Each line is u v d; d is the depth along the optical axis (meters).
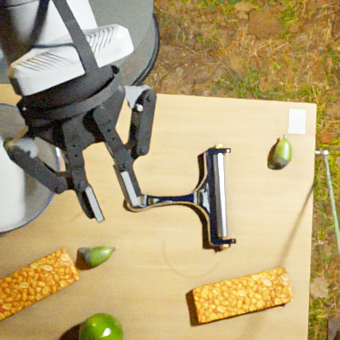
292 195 0.998
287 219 0.995
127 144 0.684
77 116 0.638
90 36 0.569
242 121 1.001
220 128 0.997
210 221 0.970
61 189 0.652
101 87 0.639
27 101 0.612
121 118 0.985
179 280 0.972
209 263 0.978
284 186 0.999
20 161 0.628
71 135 0.632
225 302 0.961
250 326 0.975
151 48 1.627
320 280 1.700
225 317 0.973
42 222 0.961
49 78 0.549
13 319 0.945
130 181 0.683
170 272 0.972
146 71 1.678
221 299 0.961
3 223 0.933
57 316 0.951
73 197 0.968
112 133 0.652
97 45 0.559
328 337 1.685
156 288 0.968
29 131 0.630
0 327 0.943
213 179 0.989
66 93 0.600
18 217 0.939
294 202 0.998
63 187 0.654
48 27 0.574
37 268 0.940
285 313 0.982
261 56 1.739
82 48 0.555
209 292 0.960
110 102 0.647
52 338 0.948
